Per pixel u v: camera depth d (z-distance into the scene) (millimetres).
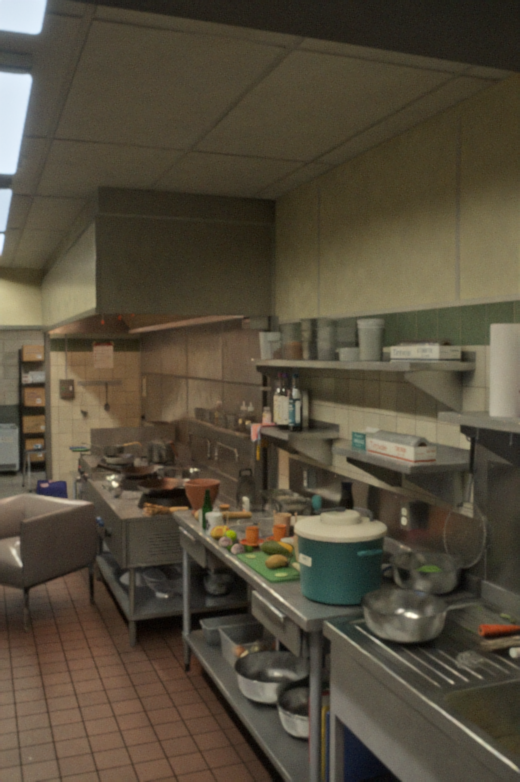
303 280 4095
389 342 3243
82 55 2286
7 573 4727
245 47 2233
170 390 6955
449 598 2629
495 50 647
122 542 4385
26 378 11063
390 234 3217
